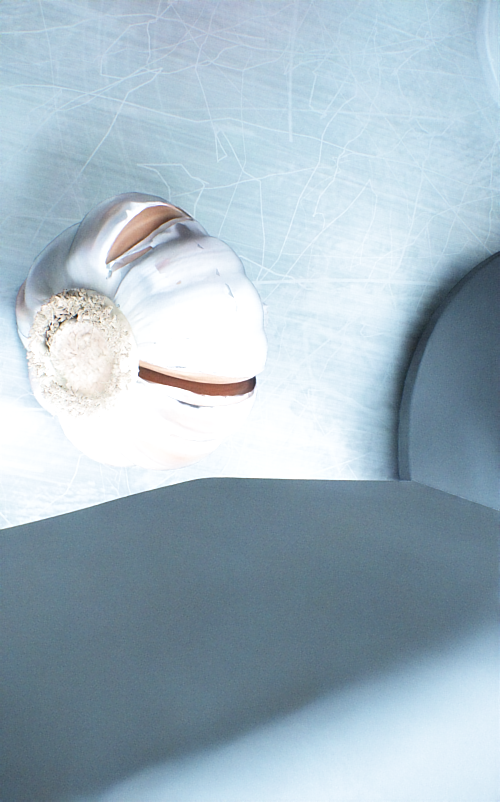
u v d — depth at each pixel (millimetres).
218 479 93
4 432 294
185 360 260
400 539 86
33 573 65
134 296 261
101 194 306
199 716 52
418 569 78
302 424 323
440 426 324
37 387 273
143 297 260
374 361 332
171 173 314
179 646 58
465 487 326
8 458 294
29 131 300
